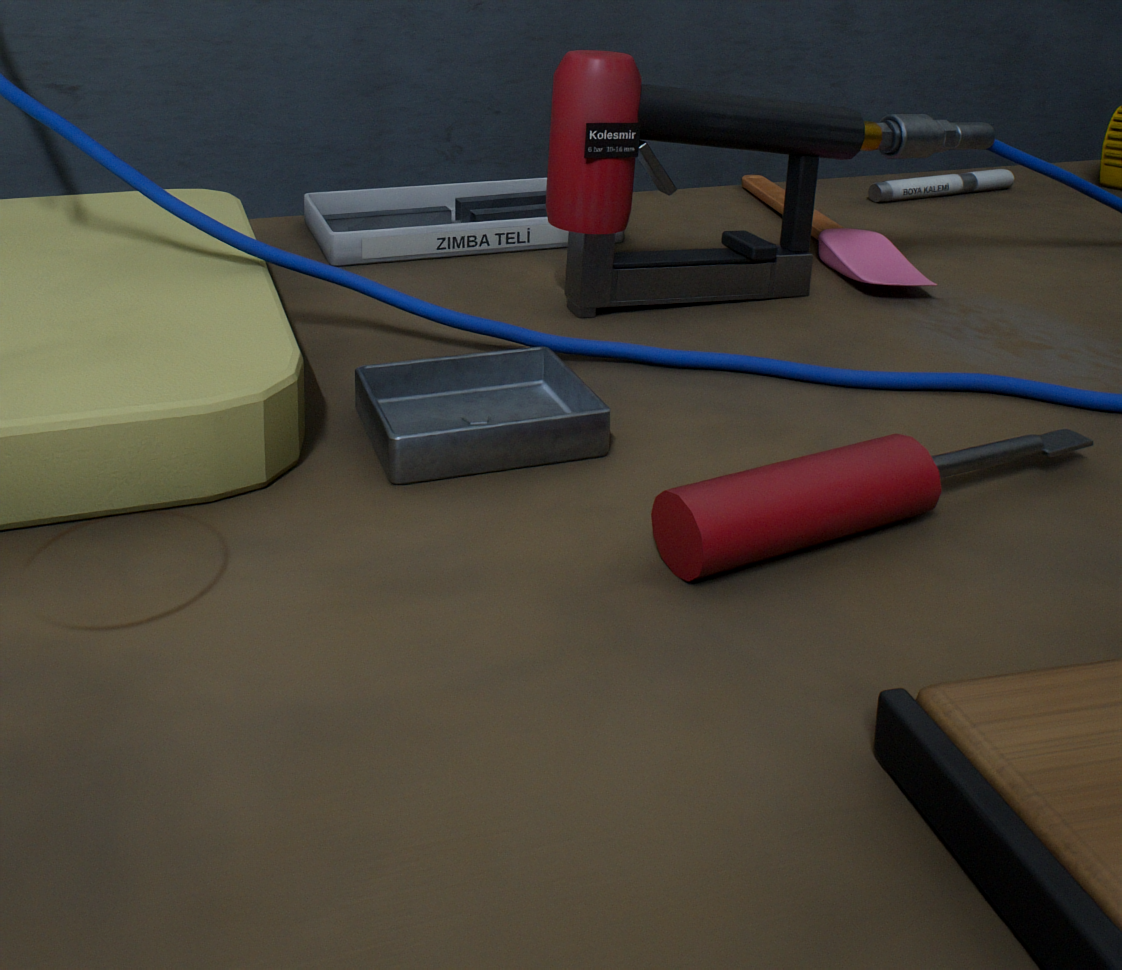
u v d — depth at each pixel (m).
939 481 0.365
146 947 0.216
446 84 0.849
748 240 0.592
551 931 0.219
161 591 0.333
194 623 0.317
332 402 0.468
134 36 0.779
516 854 0.237
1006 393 0.472
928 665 0.299
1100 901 0.204
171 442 0.374
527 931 0.219
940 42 0.967
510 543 0.359
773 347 0.529
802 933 0.218
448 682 0.292
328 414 0.456
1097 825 0.218
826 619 0.319
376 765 0.263
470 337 0.543
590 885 0.230
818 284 0.625
